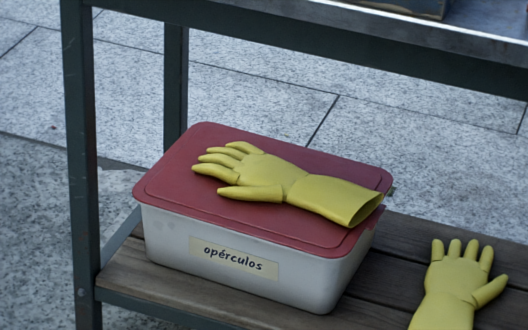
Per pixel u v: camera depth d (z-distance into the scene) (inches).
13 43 112.26
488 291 73.30
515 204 94.66
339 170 75.56
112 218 90.28
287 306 72.50
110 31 115.37
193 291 73.19
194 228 71.94
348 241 69.56
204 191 72.81
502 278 74.74
